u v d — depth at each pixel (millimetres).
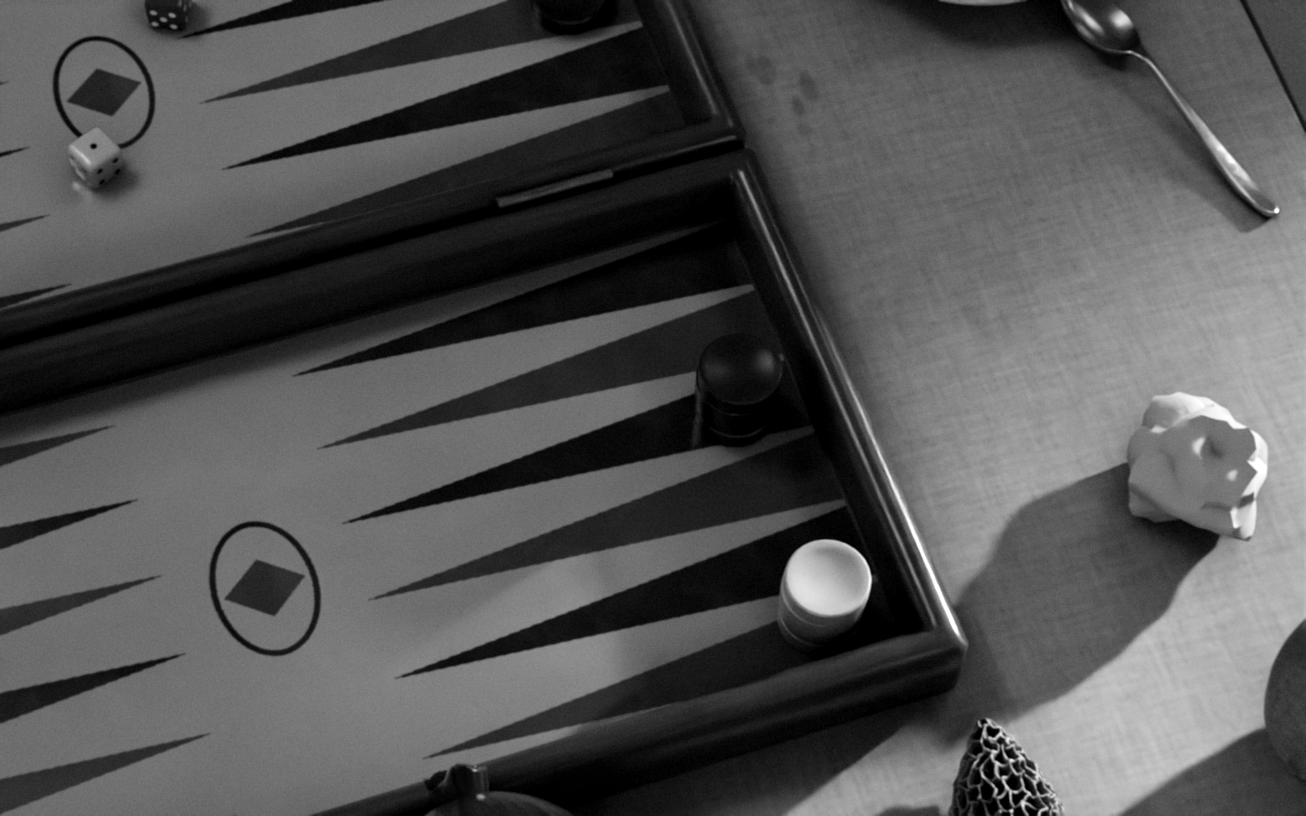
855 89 1165
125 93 1140
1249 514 1059
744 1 1182
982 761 1015
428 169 1130
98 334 1065
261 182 1125
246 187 1123
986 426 1099
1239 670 1058
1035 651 1059
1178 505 1061
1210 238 1140
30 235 1110
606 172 1101
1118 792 1035
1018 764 1009
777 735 1031
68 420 1076
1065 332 1118
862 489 1053
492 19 1163
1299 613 1069
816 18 1179
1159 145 1158
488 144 1136
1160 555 1078
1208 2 1190
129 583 1048
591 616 1049
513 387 1089
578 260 1115
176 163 1127
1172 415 1080
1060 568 1074
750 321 1106
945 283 1126
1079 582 1072
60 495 1062
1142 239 1138
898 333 1115
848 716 1038
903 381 1106
